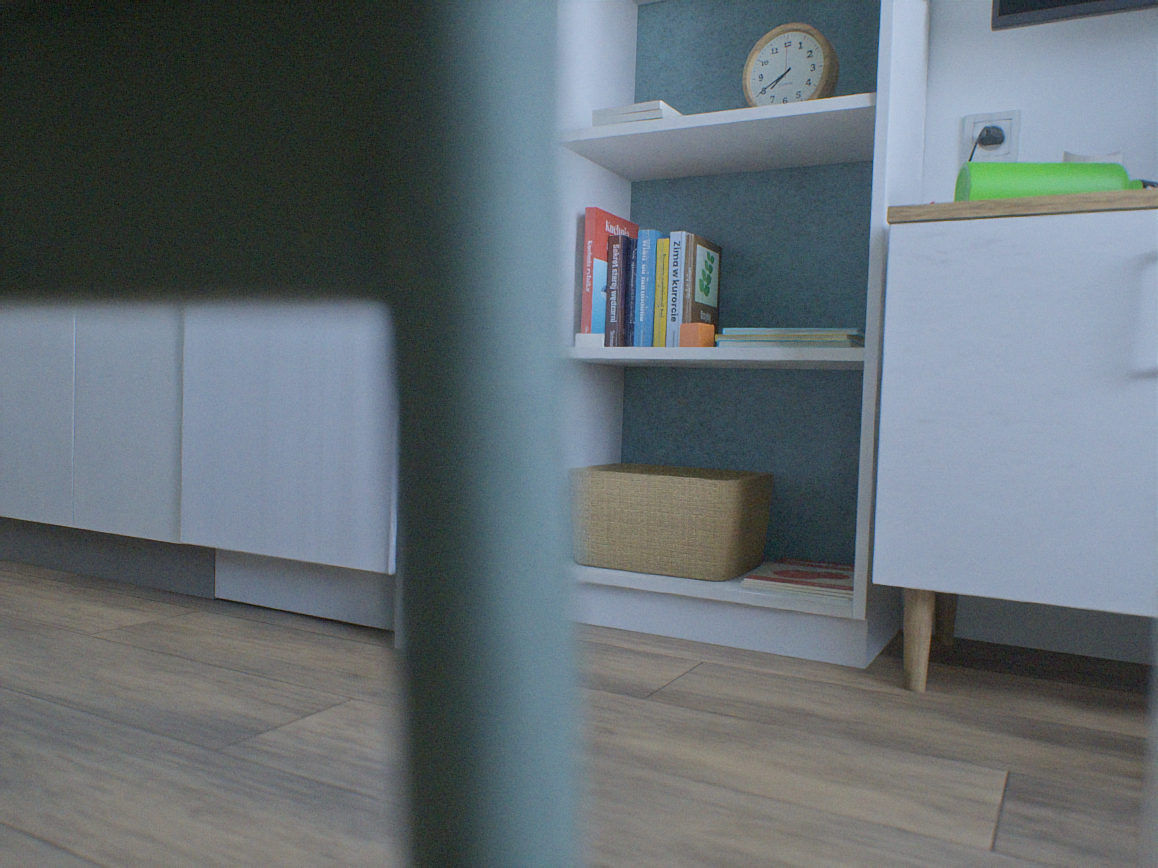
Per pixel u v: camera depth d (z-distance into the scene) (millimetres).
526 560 142
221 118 160
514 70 140
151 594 1614
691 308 1533
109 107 169
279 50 156
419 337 140
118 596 1590
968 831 805
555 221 147
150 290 167
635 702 1122
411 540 143
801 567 1509
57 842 729
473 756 140
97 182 170
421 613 142
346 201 152
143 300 168
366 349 1325
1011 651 1432
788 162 1582
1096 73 1402
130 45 167
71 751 911
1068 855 767
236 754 918
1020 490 1098
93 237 171
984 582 1118
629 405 1773
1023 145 1451
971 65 1484
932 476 1144
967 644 1466
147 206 167
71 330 1660
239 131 159
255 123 158
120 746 928
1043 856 764
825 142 1457
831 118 1336
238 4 159
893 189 1311
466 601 140
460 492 140
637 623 1471
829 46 1383
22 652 1239
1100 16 1398
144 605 1531
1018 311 1095
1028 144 1447
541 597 144
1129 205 1038
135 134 167
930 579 1147
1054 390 1079
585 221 1566
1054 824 825
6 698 1057
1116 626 1402
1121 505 1049
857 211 1565
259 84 157
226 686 1127
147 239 167
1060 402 1076
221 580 1581
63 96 173
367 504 1330
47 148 175
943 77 1505
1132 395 1042
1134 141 1380
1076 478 1070
